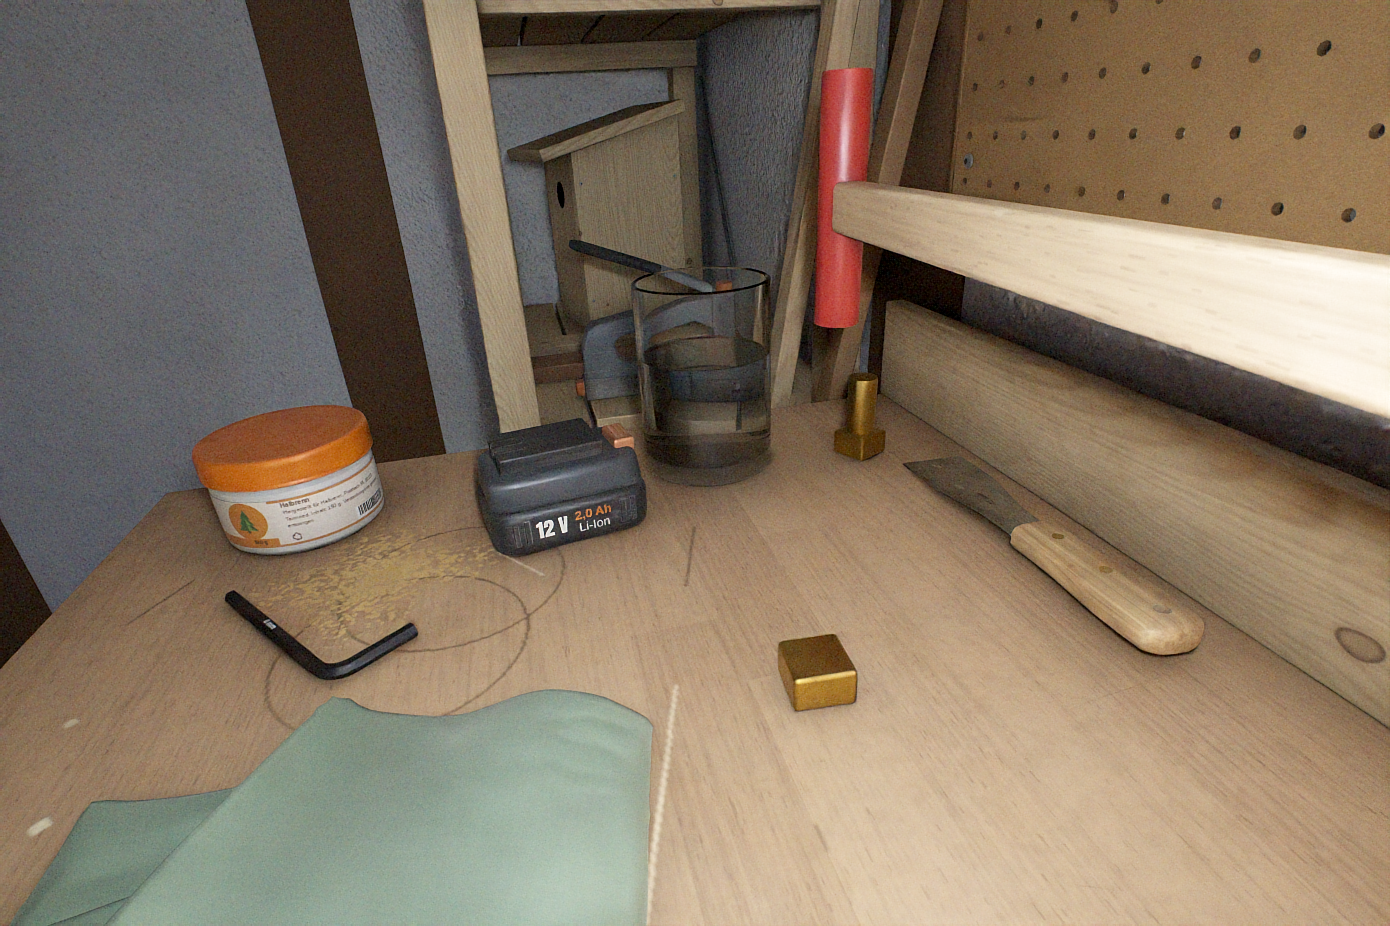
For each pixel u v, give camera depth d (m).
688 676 0.291
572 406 0.678
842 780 0.241
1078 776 0.238
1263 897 0.199
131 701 0.296
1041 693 0.273
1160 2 0.303
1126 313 0.158
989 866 0.211
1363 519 0.246
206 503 0.461
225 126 0.988
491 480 0.368
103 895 0.212
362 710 0.278
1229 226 0.286
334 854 0.208
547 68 0.962
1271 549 0.279
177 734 0.277
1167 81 0.303
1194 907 0.197
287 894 0.196
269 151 1.012
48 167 0.961
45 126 0.942
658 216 0.909
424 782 0.229
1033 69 0.376
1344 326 0.113
